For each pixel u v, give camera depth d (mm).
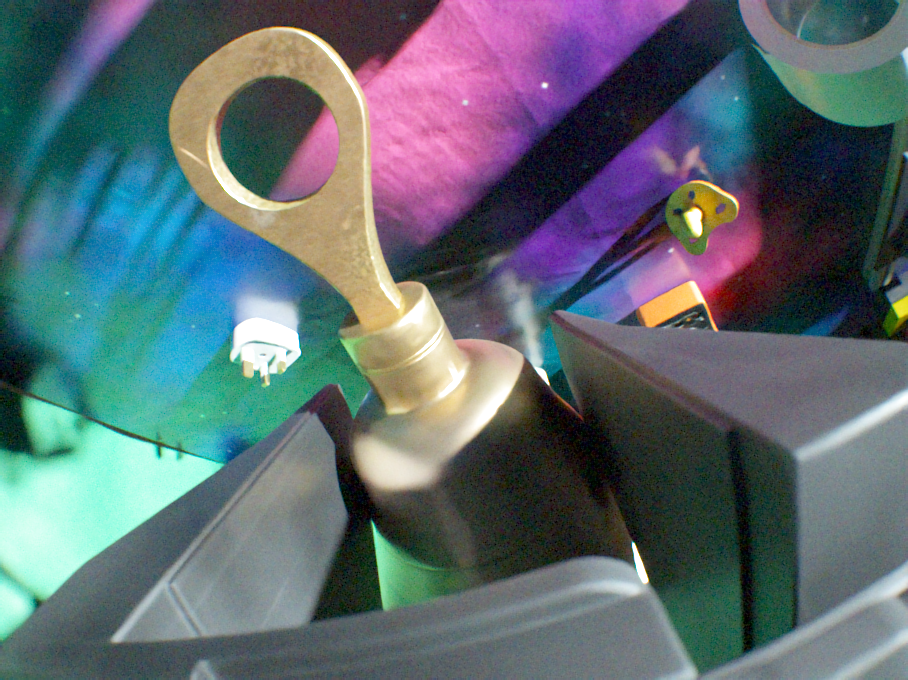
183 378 441
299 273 366
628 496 82
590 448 96
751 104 307
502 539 84
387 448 86
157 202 285
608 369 72
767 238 443
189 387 455
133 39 200
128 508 471
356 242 80
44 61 190
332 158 292
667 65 275
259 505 65
